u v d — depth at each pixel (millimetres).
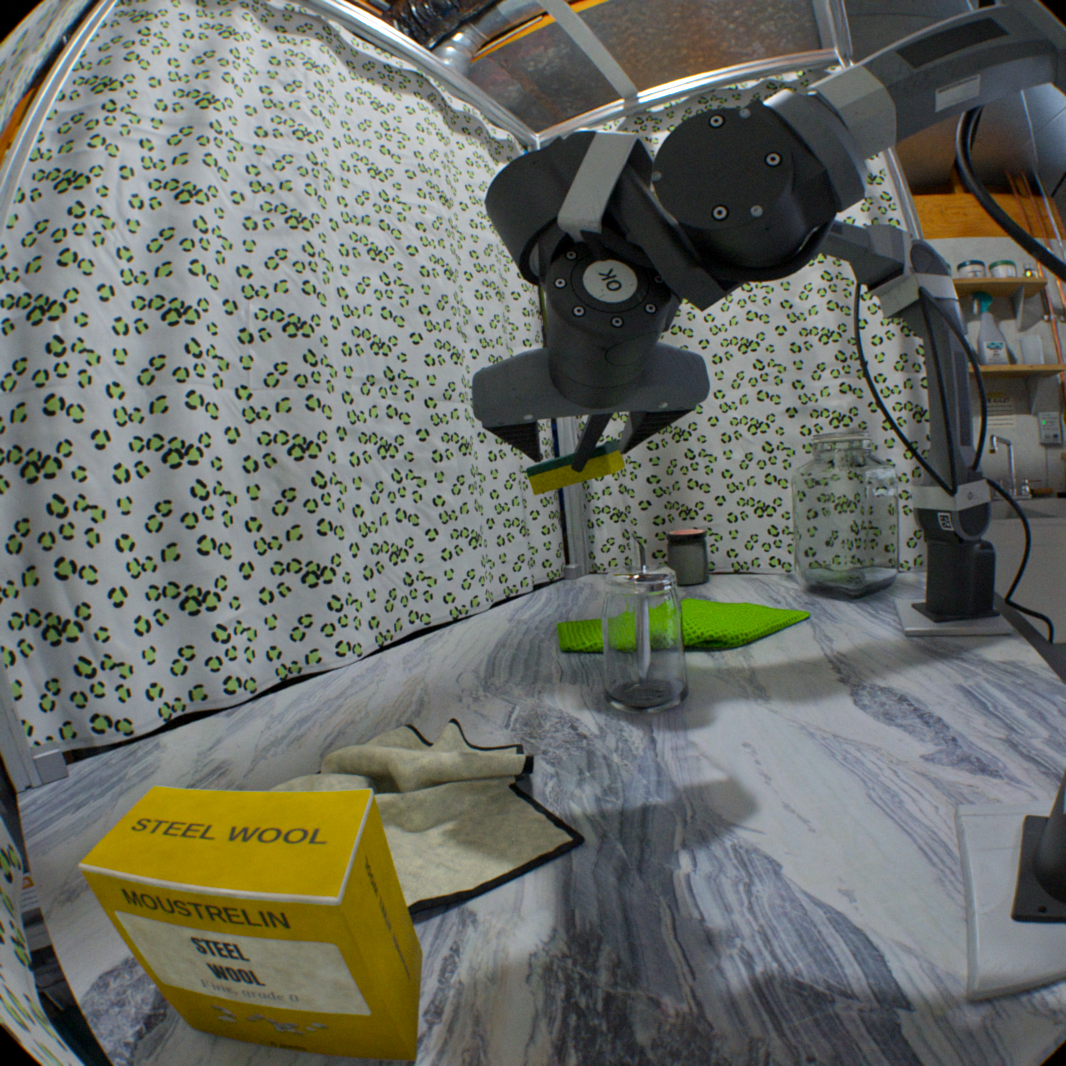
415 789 280
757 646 527
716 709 395
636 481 1006
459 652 624
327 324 592
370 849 144
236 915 104
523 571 951
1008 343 1229
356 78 595
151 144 357
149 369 410
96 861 100
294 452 554
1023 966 77
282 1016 108
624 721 397
